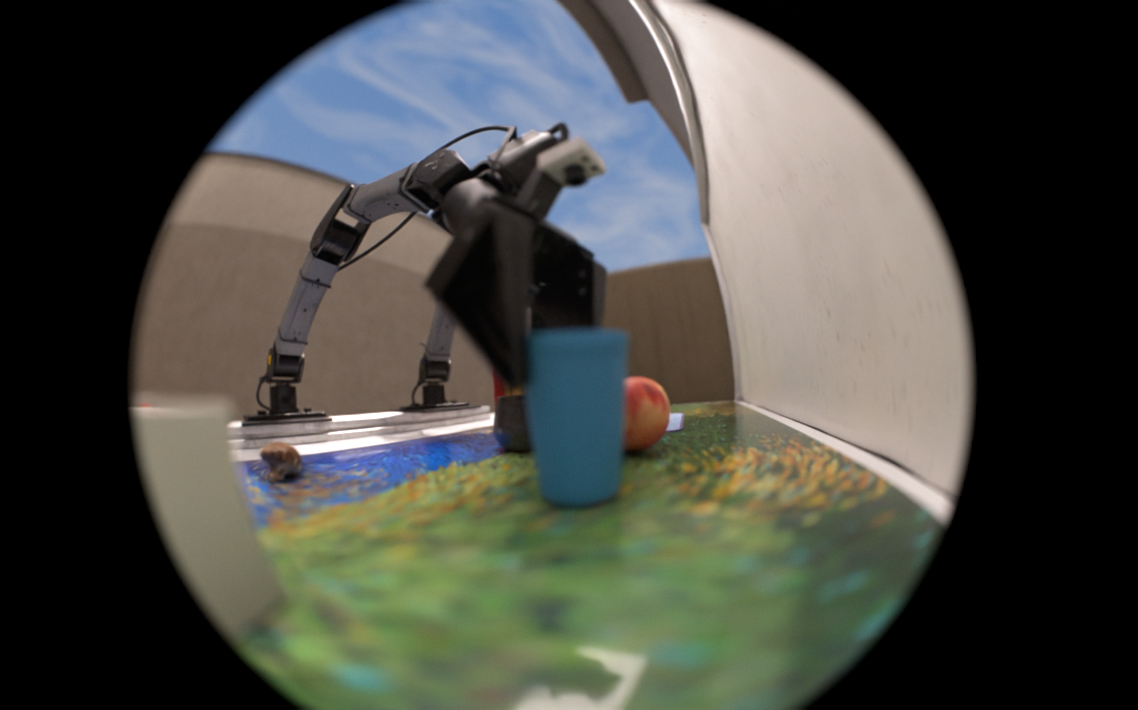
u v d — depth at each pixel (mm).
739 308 589
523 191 157
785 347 304
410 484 180
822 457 123
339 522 100
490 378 4982
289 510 94
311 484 146
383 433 475
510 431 284
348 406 2550
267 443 253
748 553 65
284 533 69
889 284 57
